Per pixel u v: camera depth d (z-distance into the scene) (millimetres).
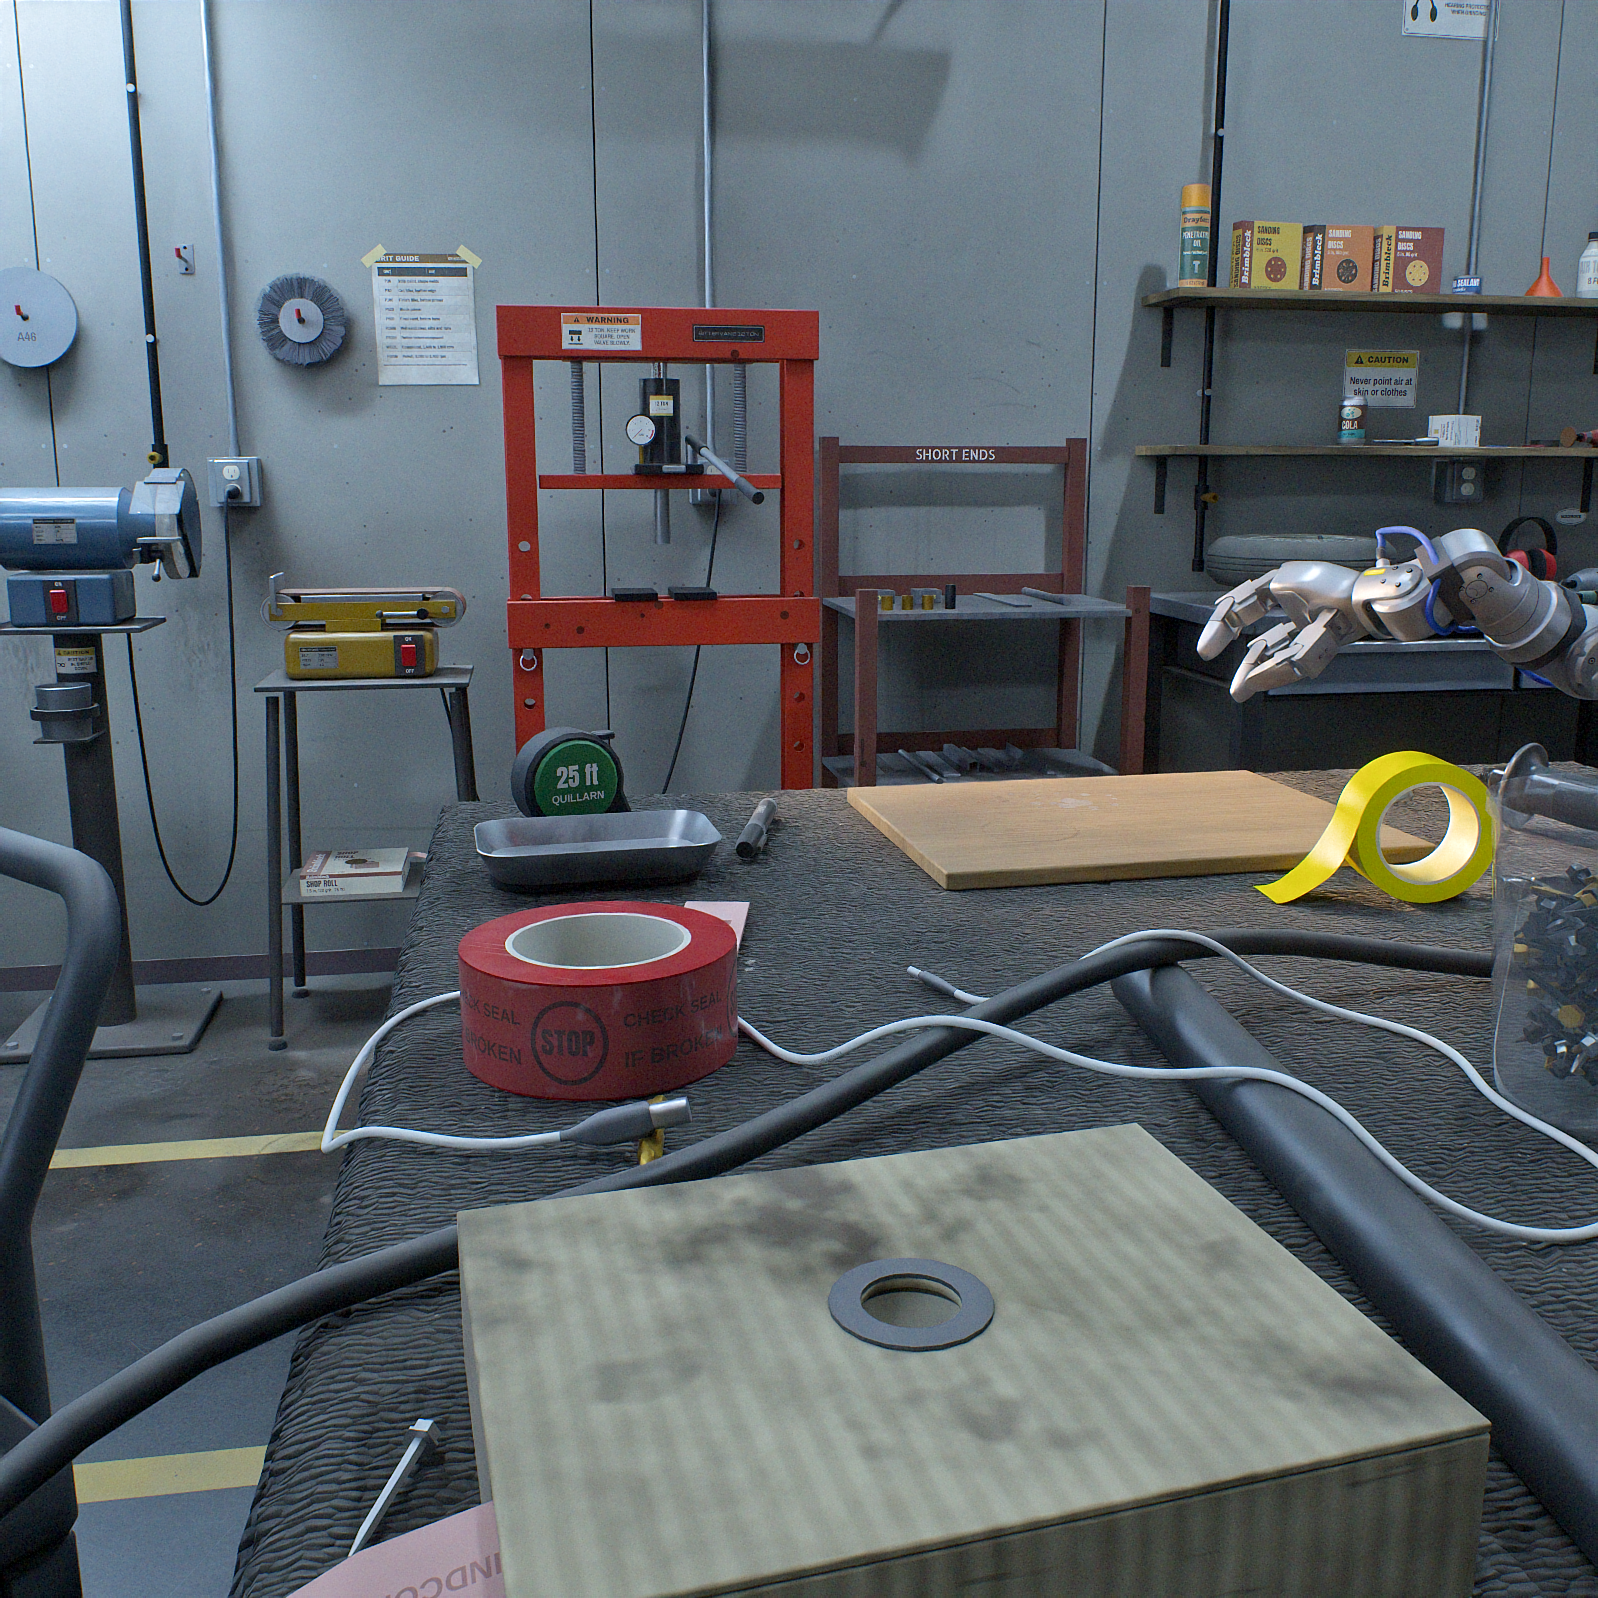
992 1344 364
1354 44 3580
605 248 3372
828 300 3481
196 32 3143
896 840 1039
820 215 3440
